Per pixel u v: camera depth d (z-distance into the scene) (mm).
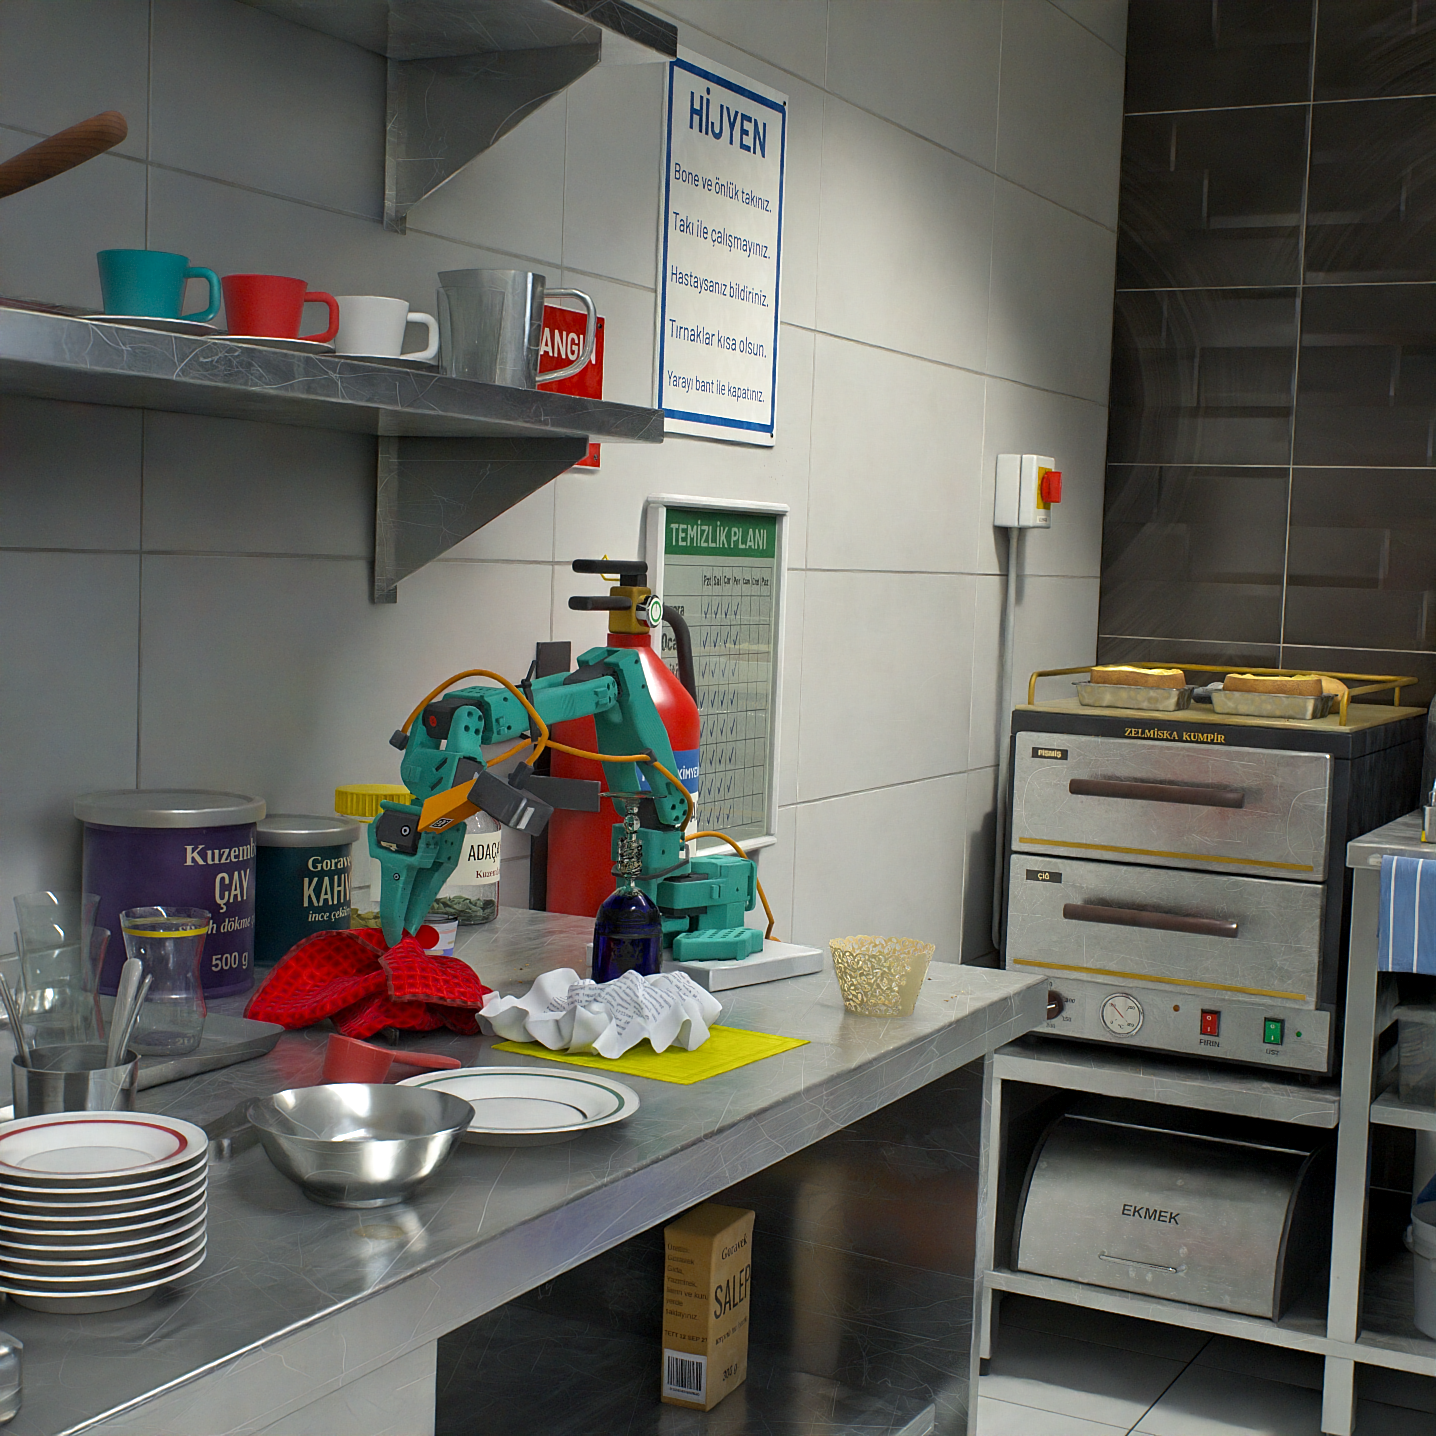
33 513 1585
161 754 1722
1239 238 3668
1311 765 2970
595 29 1772
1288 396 3643
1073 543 3668
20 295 1560
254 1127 1084
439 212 2004
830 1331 1865
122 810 1535
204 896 1556
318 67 1837
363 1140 1111
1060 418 3567
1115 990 3147
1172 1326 3494
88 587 1639
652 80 2330
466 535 1904
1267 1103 2990
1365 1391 3245
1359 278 3581
